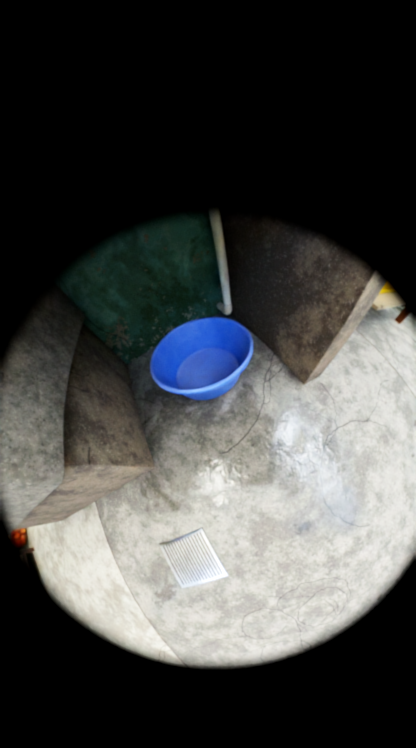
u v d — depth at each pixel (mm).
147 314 505
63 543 484
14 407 99
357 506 336
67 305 248
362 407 408
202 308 599
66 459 191
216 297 568
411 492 284
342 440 399
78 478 256
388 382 402
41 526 545
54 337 194
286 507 386
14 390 101
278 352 500
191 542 404
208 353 583
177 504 446
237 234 227
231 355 558
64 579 423
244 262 309
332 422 420
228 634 282
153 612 341
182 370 583
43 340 162
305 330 321
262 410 476
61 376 203
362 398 415
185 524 424
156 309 504
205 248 331
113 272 283
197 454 478
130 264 288
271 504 397
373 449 366
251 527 389
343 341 280
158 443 516
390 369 412
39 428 135
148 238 230
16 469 87
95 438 286
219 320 459
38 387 145
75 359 296
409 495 284
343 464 380
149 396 584
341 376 453
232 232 230
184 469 473
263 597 315
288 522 373
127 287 359
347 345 481
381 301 300
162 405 557
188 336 524
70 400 246
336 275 147
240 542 382
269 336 487
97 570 420
